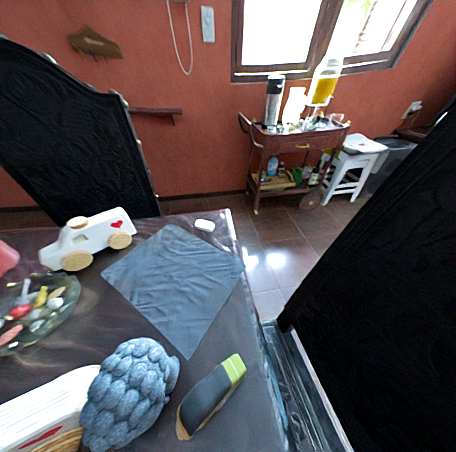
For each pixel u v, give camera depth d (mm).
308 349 466
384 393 299
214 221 548
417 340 247
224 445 240
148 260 436
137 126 1431
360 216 296
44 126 590
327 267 369
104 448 168
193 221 547
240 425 250
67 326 338
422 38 1451
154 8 1097
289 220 1700
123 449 242
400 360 269
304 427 454
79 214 777
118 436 160
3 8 1066
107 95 568
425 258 229
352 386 352
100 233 422
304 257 1374
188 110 1413
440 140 215
